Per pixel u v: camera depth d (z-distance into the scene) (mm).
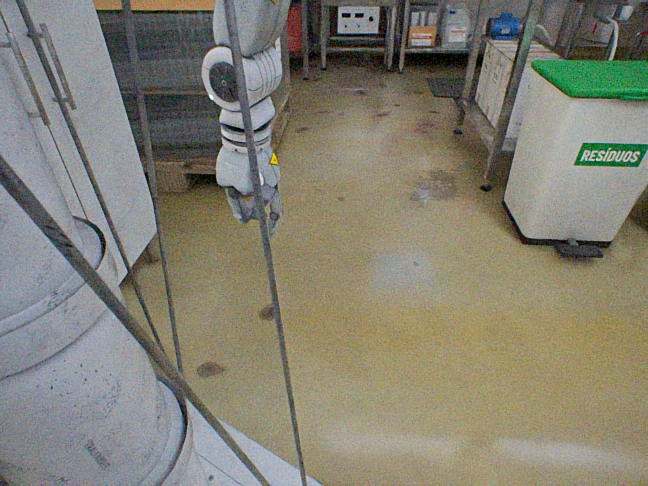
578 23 3640
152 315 1272
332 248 1540
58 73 849
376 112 2746
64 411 290
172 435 422
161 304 1310
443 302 1307
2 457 297
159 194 1879
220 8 392
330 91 3134
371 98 2988
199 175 2018
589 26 3797
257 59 428
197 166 1805
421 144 2312
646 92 1156
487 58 2100
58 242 169
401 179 1978
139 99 359
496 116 1927
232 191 514
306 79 3384
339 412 1006
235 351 1157
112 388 318
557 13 3757
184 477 439
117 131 1133
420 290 1352
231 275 1420
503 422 982
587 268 1435
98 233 332
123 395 332
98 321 292
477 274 1414
